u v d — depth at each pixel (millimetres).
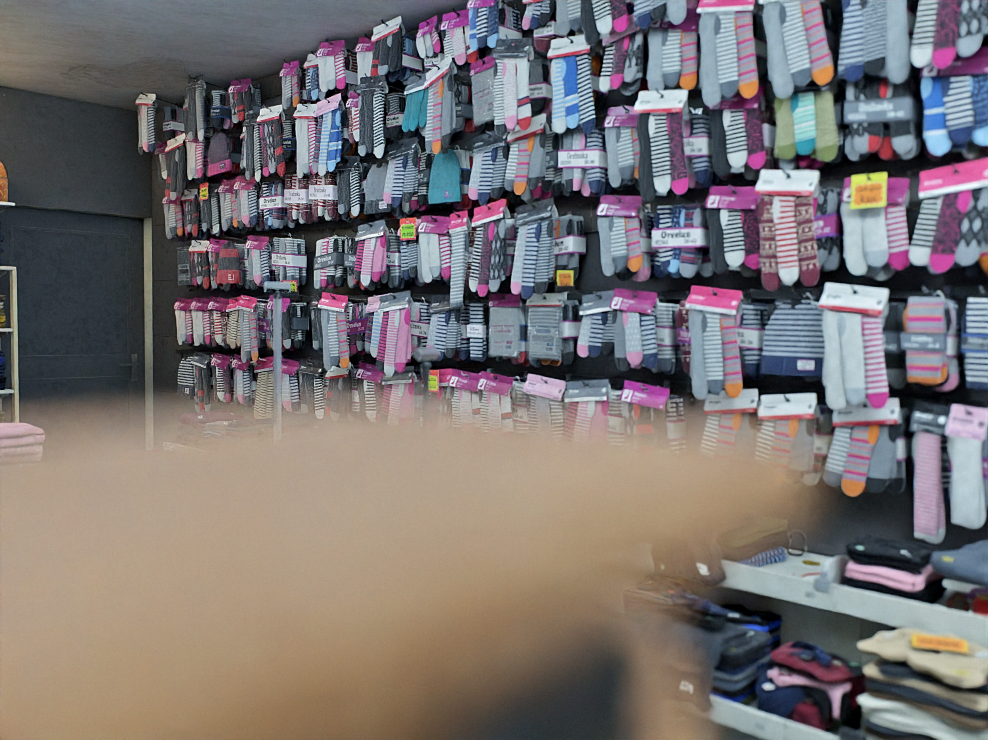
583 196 3647
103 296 6107
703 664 2399
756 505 229
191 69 5030
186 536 133
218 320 5312
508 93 3508
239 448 223
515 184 3615
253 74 5114
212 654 100
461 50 3884
